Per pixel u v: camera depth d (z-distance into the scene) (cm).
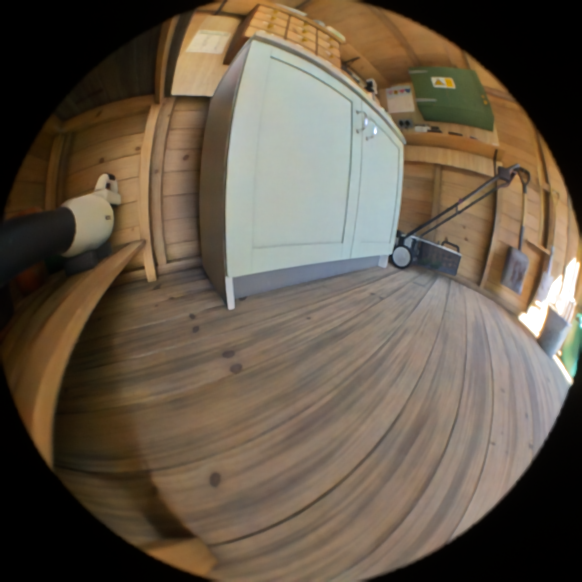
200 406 20.2
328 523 6.0
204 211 54.1
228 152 27.4
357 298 57.4
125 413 13.9
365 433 17.7
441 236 105.4
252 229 39.5
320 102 30.7
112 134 23.0
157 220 55.1
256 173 33.7
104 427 9.5
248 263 41.8
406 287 71.5
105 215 21.6
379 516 5.2
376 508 6.6
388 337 38.3
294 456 15.2
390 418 19.3
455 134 43.4
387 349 34.4
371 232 72.1
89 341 22.7
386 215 75.9
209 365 28.0
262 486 11.0
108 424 10.4
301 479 12.2
